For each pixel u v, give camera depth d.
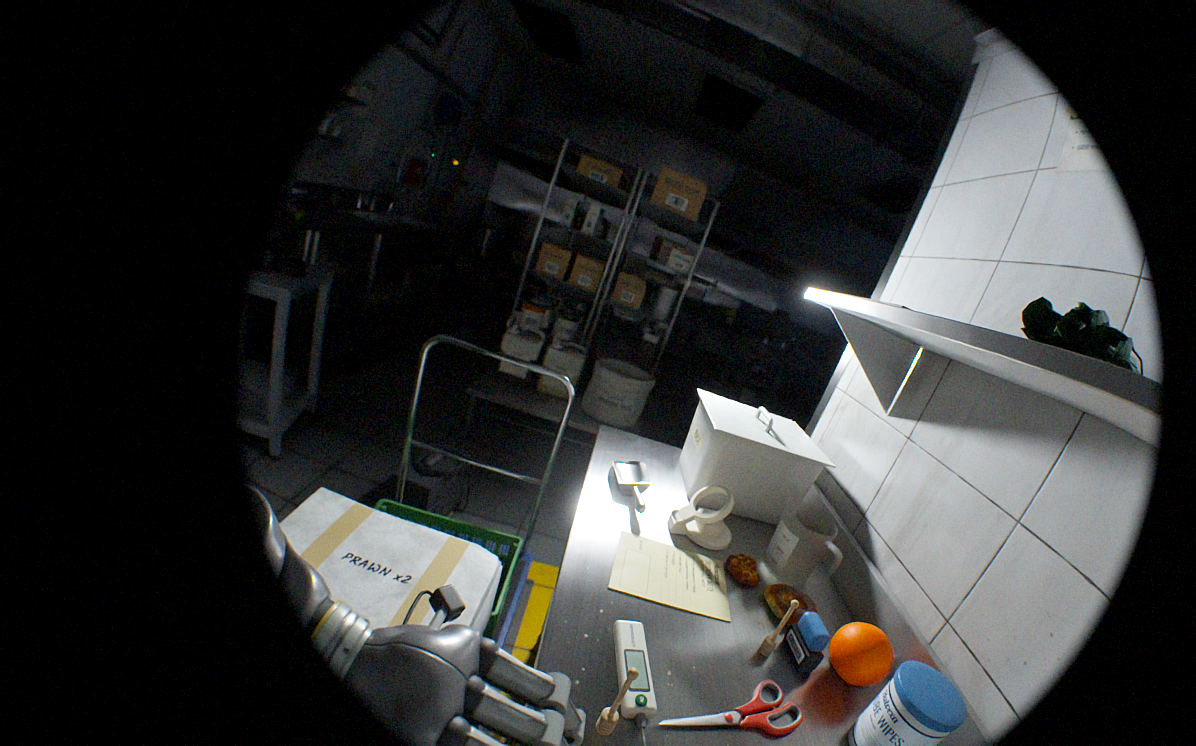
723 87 3.731
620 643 0.510
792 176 5.769
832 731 0.505
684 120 5.209
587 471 0.905
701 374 6.190
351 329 2.901
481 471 2.063
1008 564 0.540
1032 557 0.509
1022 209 0.706
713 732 0.453
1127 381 0.256
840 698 0.566
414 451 1.972
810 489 1.075
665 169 2.427
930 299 0.901
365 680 0.190
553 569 1.663
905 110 2.480
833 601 0.795
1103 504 0.438
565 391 2.458
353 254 2.755
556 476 2.297
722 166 5.504
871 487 0.890
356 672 0.190
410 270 4.005
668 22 2.410
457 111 3.792
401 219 3.596
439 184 4.123
